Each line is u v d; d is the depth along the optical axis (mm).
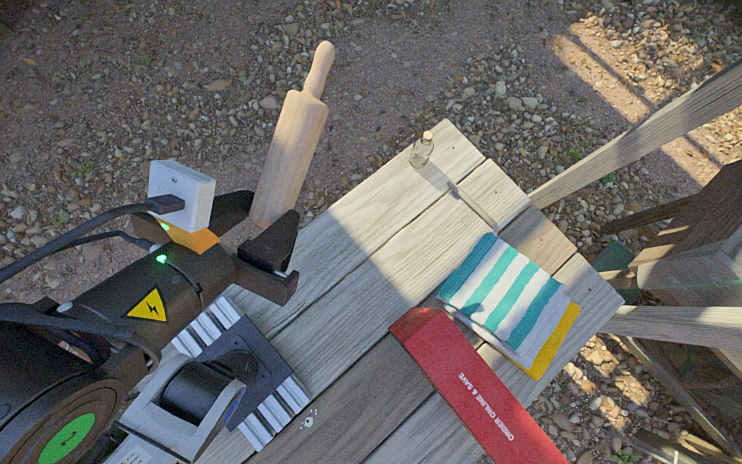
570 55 1631
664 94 1614
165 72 1500
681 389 1085
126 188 1376
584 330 564
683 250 731
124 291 180
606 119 1550
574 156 1482
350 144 1457
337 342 541
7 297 1225
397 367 536
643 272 822
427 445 510
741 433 1252
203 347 509
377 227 591
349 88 1525
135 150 1418
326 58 273
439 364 339
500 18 1666
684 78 1636
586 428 1238
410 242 587
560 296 540
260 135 1451
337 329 546
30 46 1499
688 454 1051
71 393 139
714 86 513
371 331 547
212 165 1405
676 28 1709
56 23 1535
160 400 355
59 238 143
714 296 705
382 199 604
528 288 548
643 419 1252
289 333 540
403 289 567
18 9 1544
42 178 1351
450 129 646
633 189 1488
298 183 306
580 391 1261
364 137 1456
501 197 617
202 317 511
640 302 1361
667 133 612
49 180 1367
